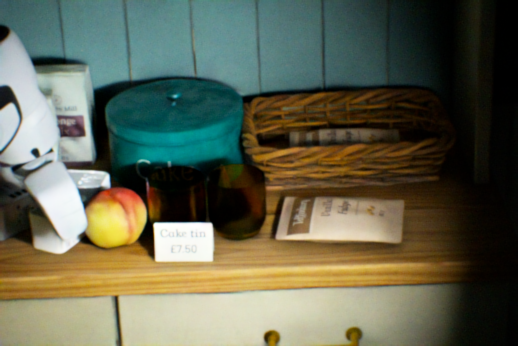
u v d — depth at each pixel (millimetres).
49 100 1952
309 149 1928
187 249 1799
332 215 1830
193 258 1800
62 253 1835
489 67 1894
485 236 1832
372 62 2142
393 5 2101
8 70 1638
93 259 1816
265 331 1842
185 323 1835
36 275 1784
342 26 2116
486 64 1892
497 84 2190
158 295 1816
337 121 2121
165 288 1785
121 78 2151
